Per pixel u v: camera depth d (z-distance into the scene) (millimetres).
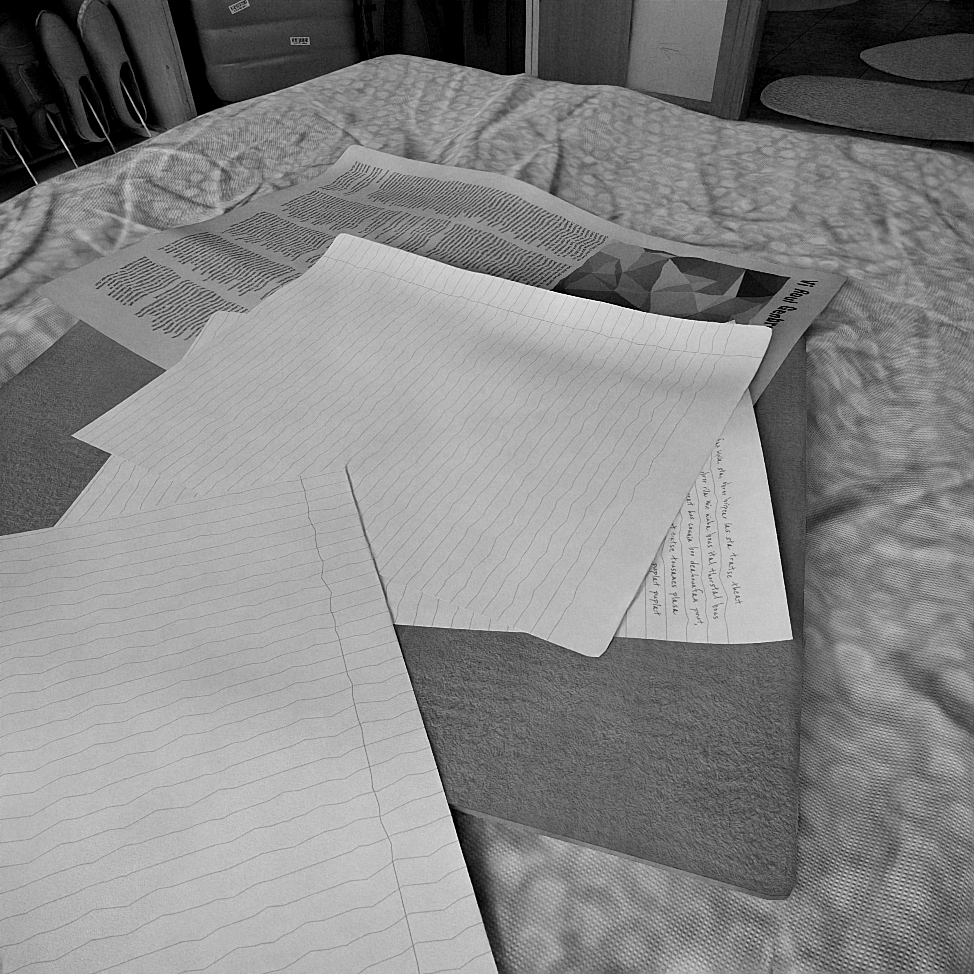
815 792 256
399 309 459
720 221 554
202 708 265
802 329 417
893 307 459
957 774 246
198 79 2610
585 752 250
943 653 280
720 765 245
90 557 321
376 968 214
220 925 221
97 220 550
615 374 403
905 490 344
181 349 437
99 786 247
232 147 649
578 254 518
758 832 231
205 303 468
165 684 273
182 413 394
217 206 577
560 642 278
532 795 241
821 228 536
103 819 240
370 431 384
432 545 322
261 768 249
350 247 500
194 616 298
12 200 575
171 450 372
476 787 244
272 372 419
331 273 489
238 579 313
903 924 217
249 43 2117
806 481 361
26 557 319
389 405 399
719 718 256
